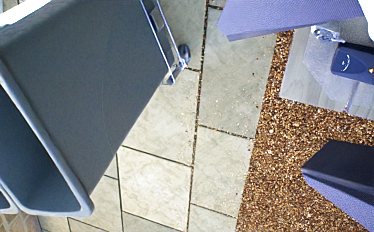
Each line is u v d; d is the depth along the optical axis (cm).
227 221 229.6
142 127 208.3
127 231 274.8
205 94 180.8
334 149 10.3
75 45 107.8
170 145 208.9
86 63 110.7
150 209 249.8
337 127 166.8
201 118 190.2
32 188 119.2
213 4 153.8
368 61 51.1
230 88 174.1
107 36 120.4
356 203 8.8
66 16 106.7
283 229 216.9
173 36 168.5
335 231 204.5
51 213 112.2
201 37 164.1
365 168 9.0
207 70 172.7
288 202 203.5
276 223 216.6
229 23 8.7
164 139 207.8
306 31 54.9
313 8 6.0
